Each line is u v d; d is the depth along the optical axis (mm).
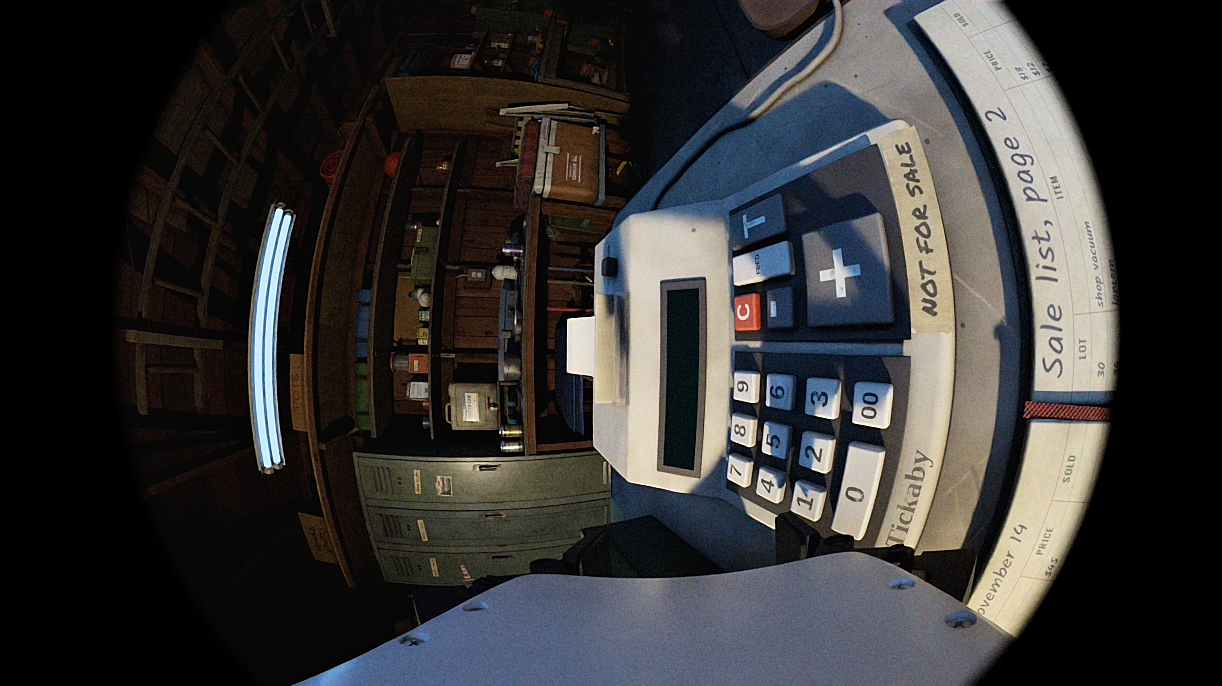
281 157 921
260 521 764
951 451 68
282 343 1358
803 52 125
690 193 271
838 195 103
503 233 2144
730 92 1109
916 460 69
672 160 300
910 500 67
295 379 1017
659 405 197
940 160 69
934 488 63
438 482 1352
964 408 66
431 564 1245
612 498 442
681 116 1519
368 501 1168
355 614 1174
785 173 133
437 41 1938
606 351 222
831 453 101
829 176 106
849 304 98
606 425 251
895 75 74
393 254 1648
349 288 1551
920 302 74
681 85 1489
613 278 244
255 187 823
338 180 1147
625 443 213
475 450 1569
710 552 216
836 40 96
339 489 1192
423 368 1592
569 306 2292
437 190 1882
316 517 939
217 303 739
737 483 152
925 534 67
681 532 261
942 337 65
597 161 1692
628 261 216
